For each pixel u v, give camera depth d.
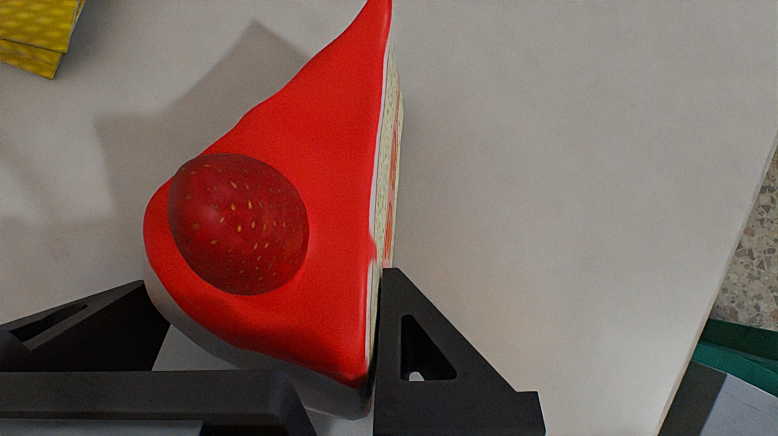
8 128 0.168
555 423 0.151
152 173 0.164
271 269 0.076
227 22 0.166
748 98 0.154
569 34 0.159
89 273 0.163
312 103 0.099
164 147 0.164
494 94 0.159
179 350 0.160
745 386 0.665
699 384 0.713
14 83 0.169
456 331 0.102
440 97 0.160
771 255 0.913
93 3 0.169
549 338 0.153
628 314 0.152
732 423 0.663
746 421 0.662
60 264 0.164
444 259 0.156
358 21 0.098
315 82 0.098
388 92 0.109
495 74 0.159
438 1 0.162
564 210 0.155
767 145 0.153
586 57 0.158
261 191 0.069
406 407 0.089
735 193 0.152
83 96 0.167
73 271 0.163
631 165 0.155
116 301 0.113
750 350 0.563
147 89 0.166
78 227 0.164
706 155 0.154
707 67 0.155
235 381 0.069
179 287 0.098
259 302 0.094
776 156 0.925
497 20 0.160
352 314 0.091
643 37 0.157
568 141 0.157
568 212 0.155
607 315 0.152
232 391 0.068
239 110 0.164
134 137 0.165
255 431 0.069
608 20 0.158
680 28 0.157
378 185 0.102
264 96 0.163
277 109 0.097
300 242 0.081
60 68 0.169
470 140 0.158
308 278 0.091
